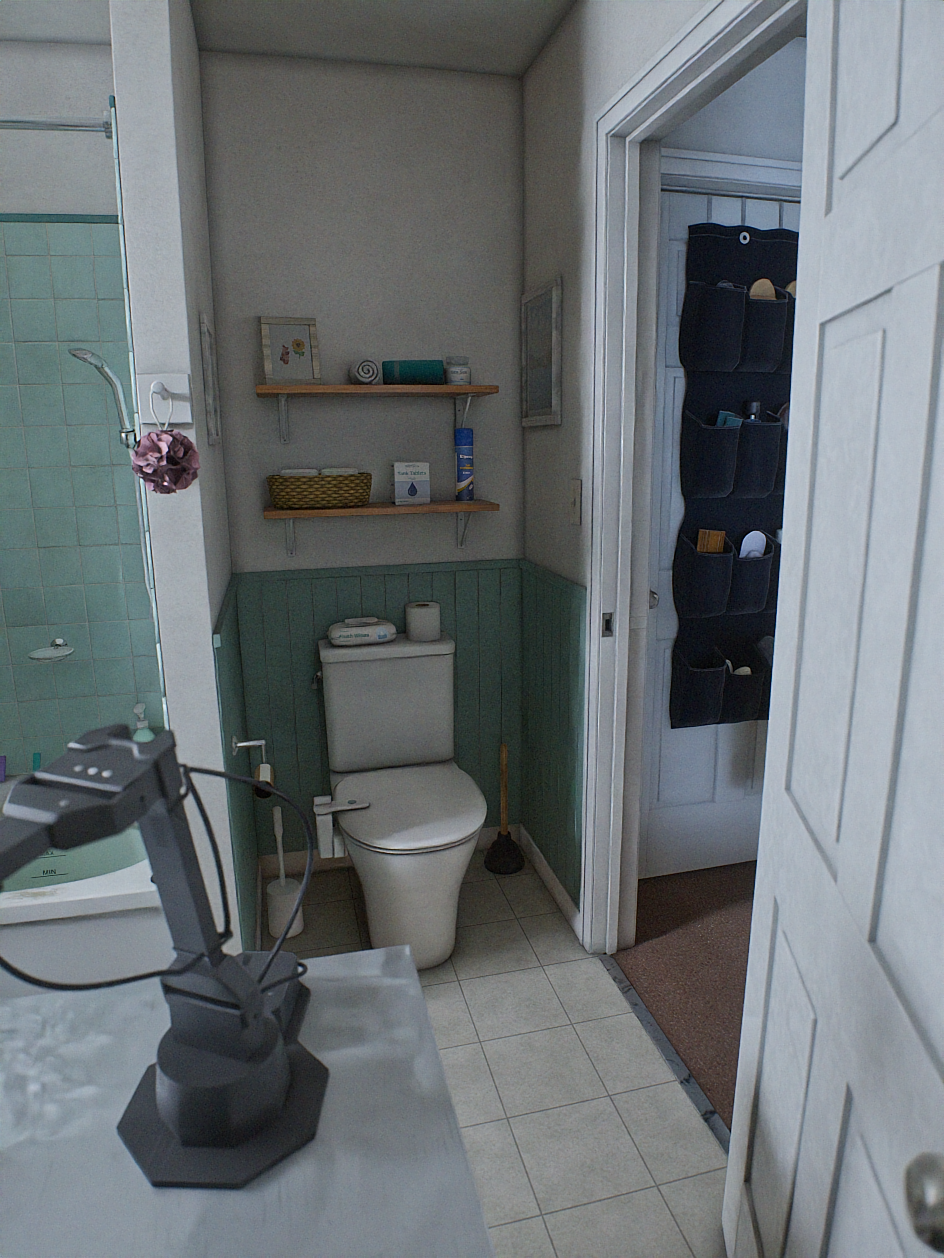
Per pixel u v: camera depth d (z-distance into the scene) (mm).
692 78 1420
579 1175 1480
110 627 2272
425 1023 935
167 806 677
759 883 1188
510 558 2528
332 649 2280
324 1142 768
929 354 618
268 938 2239
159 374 1433
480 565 2503
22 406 2096
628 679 1998
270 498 2313
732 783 2513
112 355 2124
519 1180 1472
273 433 2277
